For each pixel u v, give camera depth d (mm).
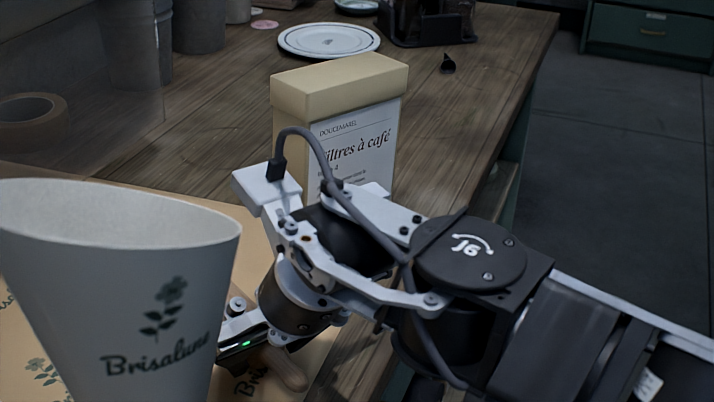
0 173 883
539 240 2351
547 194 2589
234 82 1130
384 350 649
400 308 469
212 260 336
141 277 312
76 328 330
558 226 2421
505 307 386
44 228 396
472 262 407
